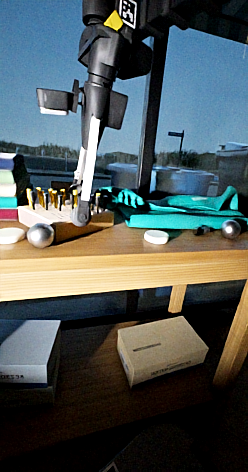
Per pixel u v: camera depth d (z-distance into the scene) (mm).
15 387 574
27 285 366
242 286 1659
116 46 280
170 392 694
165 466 537
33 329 654
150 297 1377
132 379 672
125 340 756
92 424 594
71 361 766
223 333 1182
